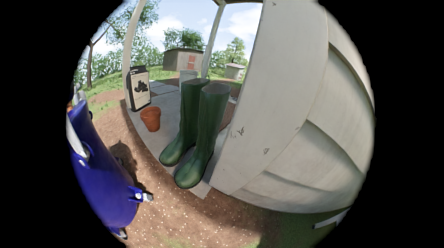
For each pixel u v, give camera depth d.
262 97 0.088
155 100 0.876
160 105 0.801
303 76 0.055
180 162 0.386
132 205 0.090
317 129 0.074
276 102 0.082
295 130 0.082
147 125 0.430
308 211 0.118
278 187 0.146
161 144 0.435
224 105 0.274
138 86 0.528
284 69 0.063
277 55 0.060
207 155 0.376
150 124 0.434
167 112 0.722
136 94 0.535
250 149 0.125
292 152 0.103
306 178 0.096
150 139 0.433
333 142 0.058
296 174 0.106
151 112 0.502
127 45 0.251
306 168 0.094
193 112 0.353
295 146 0.098
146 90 0.652
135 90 0.508
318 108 0.060
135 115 0.559
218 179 0.219
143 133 0.447
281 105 0.081
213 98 0.229
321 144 0.073
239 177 0.170
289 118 0.081
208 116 0.263
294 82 0.063
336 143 0.054
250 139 0.118
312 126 0.078
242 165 0.148
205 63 1.482
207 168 0.399
